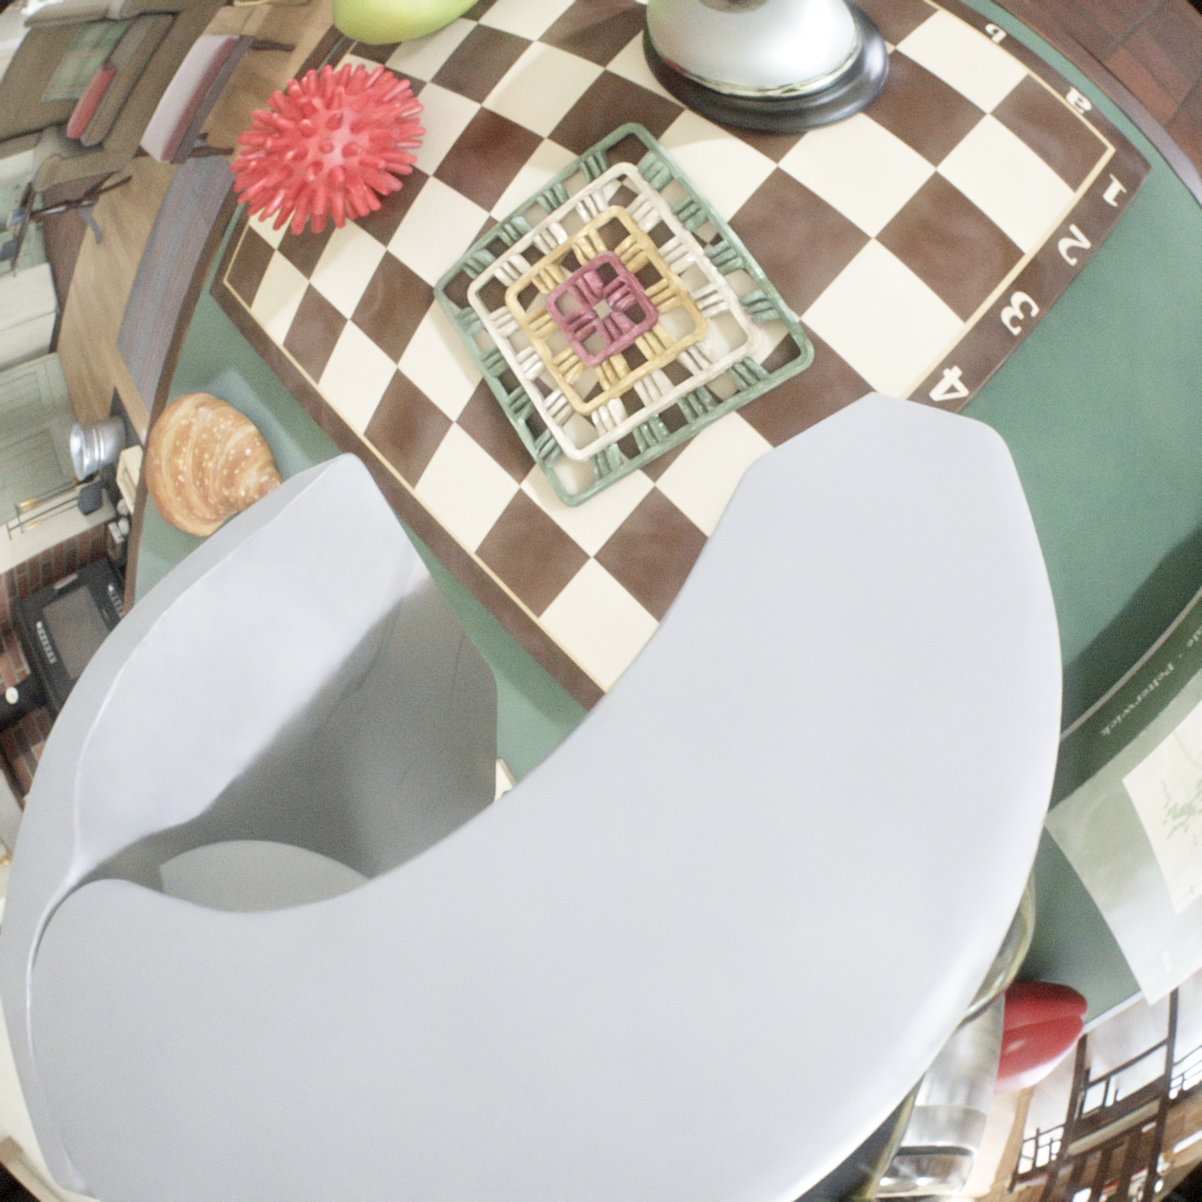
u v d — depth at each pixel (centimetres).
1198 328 10.9
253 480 29.9
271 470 30.6
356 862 8.7
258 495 30.4
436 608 11.7
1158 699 13.5
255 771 7.2
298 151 15.0
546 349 21.1
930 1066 12.0
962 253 14.3
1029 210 12.4
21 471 167.6
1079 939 20.3
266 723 7.5
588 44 15.9
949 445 5.0
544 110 17.7
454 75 18.2
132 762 5.2
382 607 9.8
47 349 205.9
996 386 16.5
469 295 21.3
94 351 178.3
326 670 8.5
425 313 22.8
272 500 8.7
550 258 19.6
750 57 11.6
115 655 5.8
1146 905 14.2
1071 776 16.0
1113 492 15.4
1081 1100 78.5
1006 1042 17.8
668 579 22.5
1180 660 13.2
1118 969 19.2
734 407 19.1
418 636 10.8
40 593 154.5
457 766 11.1
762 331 18.1
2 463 159.2
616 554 23.0
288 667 7.9
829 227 15.9
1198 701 11.9
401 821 9.9
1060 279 12.9
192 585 6.5
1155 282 11.4
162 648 6.0
